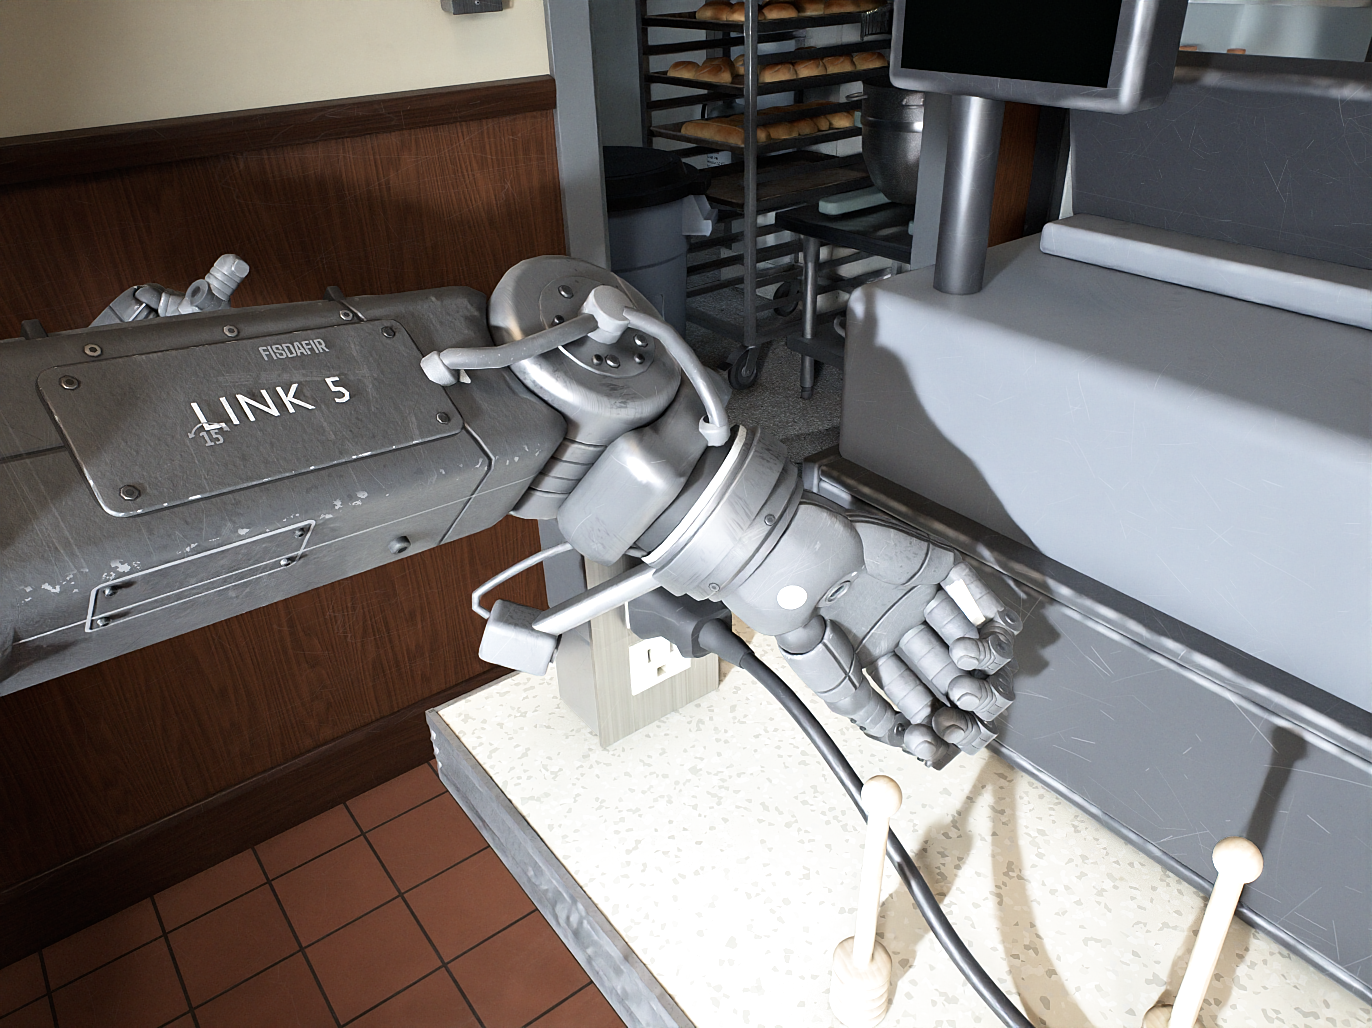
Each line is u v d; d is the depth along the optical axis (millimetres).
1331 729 320
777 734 475
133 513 213
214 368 243
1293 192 404
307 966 1406
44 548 201
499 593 1714
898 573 357
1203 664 350
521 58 1364
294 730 1572
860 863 408
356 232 1322
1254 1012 347
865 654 385
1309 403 328
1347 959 343
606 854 416
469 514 300
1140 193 458
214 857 1560
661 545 329
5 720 1298
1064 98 360
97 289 1167
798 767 455
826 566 336
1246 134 404
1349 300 382
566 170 1459
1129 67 338
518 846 441
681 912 390
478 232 1427
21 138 1062
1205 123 415
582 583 428
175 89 1135
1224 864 273
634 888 401
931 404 432
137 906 1503
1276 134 395
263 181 1229
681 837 422
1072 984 359
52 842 1403
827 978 364
